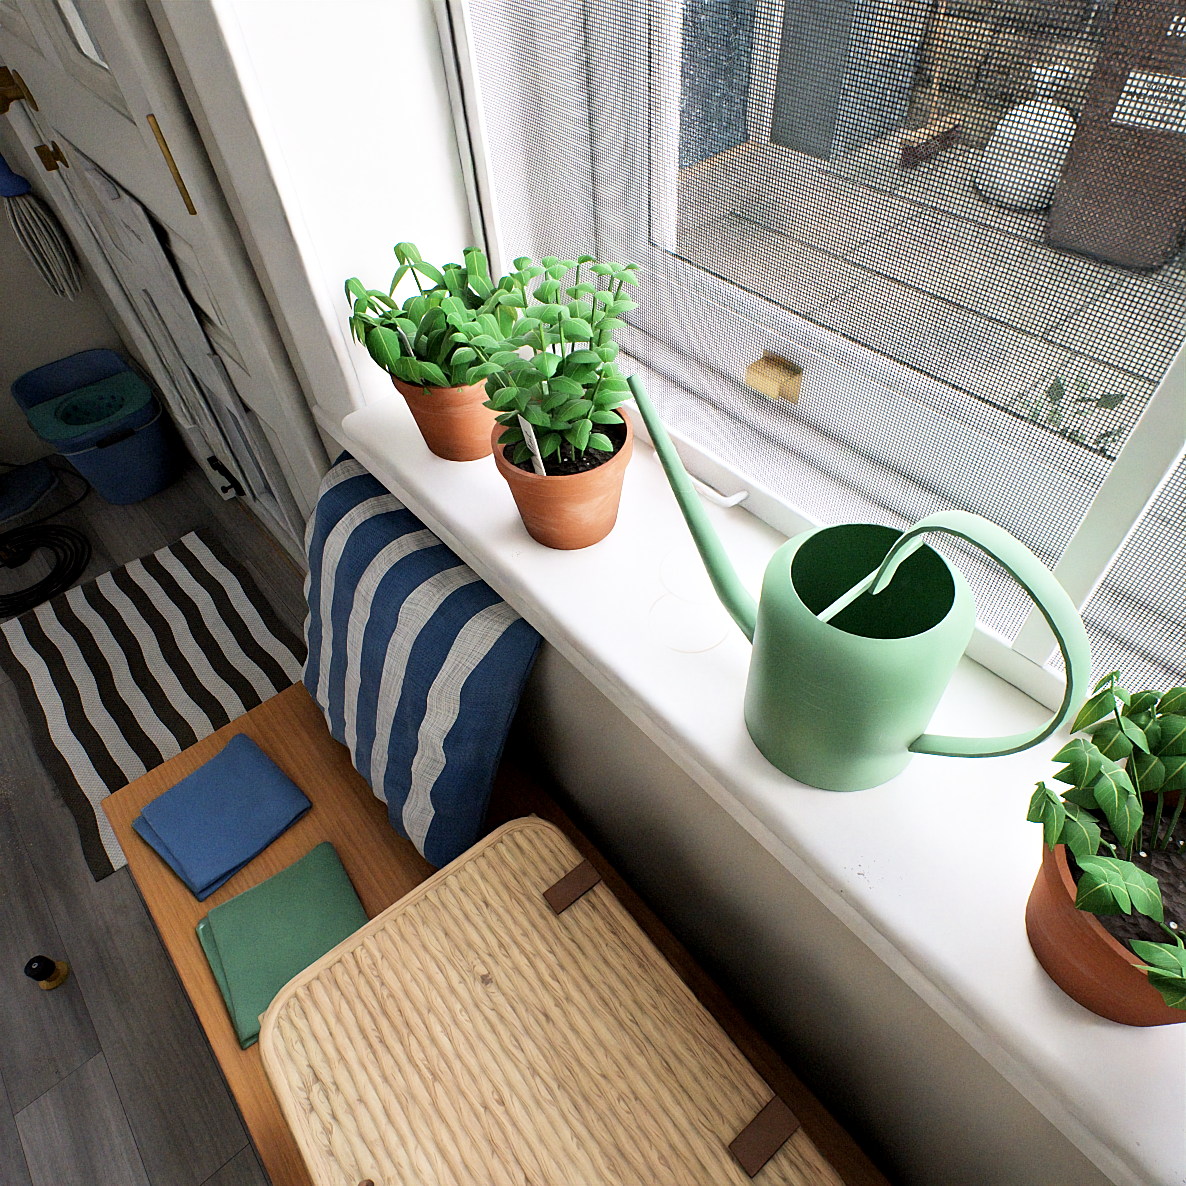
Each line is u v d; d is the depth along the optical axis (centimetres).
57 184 156.8
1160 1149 40.7
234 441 172.2
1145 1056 43.2
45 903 145.8
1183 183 36.1
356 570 86.2
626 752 78.7
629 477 75.6
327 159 69.4
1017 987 45.5
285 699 115.4
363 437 82.2
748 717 55.9
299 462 128.4
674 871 86.8
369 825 101.9
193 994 90.1
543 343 55.6
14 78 136.5
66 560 203.0
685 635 62.9
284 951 91.3
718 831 70.6
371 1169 60.6
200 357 141.7
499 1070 64.5
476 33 68.1
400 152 73.0
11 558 201.0
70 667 180.1
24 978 137.7
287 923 93.3
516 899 73.3
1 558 201.2
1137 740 39.9
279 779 104.8
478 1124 62.2
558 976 68.7
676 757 60.4
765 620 47.6
